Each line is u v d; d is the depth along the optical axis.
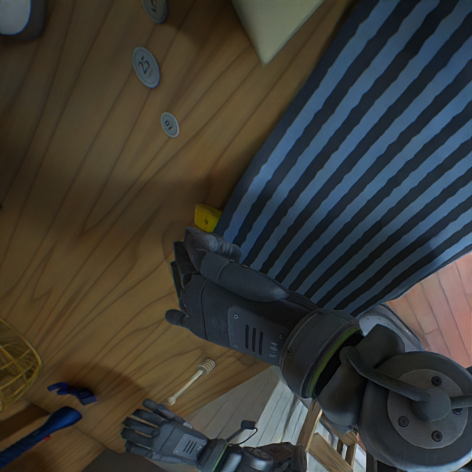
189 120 0.241
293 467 0.658
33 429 0.515
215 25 0.205
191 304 0.148
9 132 0.259
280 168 0.254
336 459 1.298
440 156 0.237
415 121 0.225
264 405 1.189
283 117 0.232
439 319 1.237
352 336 0.145
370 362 0.133
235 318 0.146
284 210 0.277
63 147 0.262
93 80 0.230
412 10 0.186
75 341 0.417
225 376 0.434
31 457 0.497
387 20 0.193
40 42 0.219
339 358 0.136
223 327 0.154
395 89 0.214
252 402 1.128
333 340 0.135
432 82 0.206
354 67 0.209
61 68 0.228
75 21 0.210
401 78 0.209
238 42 0.209
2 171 0.280
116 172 0.271
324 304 0.338
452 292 1.154
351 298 0.328
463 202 0.256
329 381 0.133
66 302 0.374
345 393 0.129
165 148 0.255
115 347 0.417
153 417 0.379
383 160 0.243
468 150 0.231
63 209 0.298
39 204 0.297
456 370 0.125
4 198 0.296
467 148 0.230
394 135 0.232
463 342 1.301
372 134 0.233
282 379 1.397
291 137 0.240
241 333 0.153
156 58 0.219
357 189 0.261
